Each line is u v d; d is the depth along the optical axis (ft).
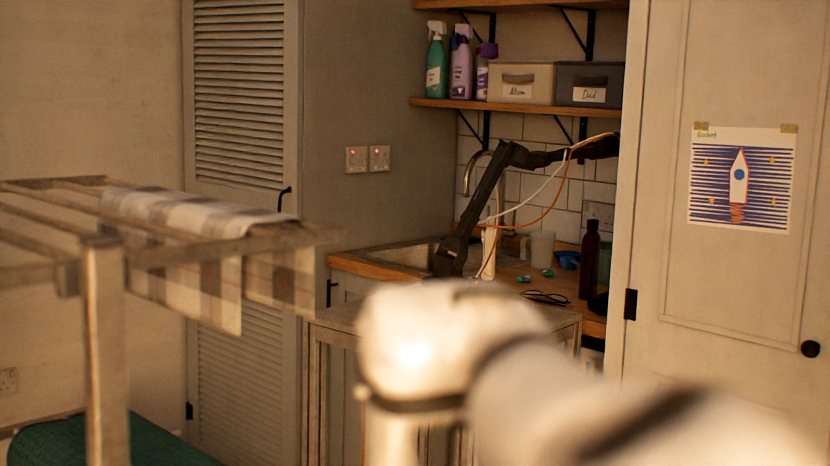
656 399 0.989
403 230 10.204
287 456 9.637
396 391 1.765
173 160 10.552
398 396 1.764
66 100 9.529
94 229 9.972
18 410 9.657
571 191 9.547
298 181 9.017
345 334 6.576
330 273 9.503
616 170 9.129
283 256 3.858
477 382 1.454
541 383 1.194
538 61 8.688
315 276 9.358
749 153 5.651
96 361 2.684
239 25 9.463
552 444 1.094
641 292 6.313
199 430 10.911
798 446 0.854
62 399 10.000
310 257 3.727
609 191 9.214
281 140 9.193
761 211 5.637
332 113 9.195
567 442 1.091
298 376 9.406
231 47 9.647
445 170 10.564
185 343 11.049
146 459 4.350
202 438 10.940
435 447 8.654
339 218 9.478
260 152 9.403
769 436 0.861
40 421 4.804
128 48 9.942
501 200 9.960
